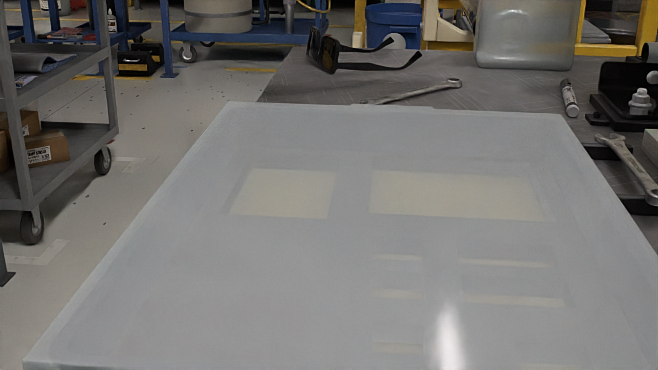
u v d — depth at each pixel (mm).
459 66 1123
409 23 3256
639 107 862
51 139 2701
